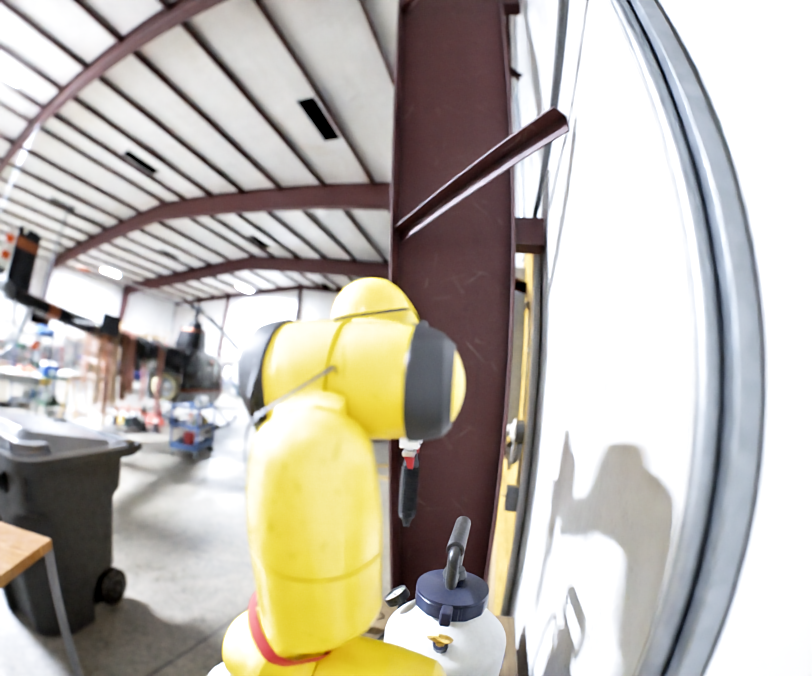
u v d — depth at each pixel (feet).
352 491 0.717
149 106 18.027
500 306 4.303
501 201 4.507
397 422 0.918
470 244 4.515
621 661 0.775
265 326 1.032
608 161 1.506
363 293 1.213
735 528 0.441
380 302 1.201
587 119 1.804
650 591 0.770
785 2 0.210
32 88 12.612
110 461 4.696
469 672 1.154
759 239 0.488
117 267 52.885
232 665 0.790
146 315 71.156
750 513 0.451
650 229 1.076
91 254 46.273
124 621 3.968
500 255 4.399
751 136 0.453
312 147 23.661
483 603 1.372
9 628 2.184
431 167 4.836
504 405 4.113
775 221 0.431
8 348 7.524
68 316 10.955
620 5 0.700
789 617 0.256
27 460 2.842
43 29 8.316
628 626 0.827
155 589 5.316
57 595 1.807
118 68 13.624
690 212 0.590
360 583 0.724
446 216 4.656
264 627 0.726
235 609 5.596
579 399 2.126
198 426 16.845
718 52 0.468
